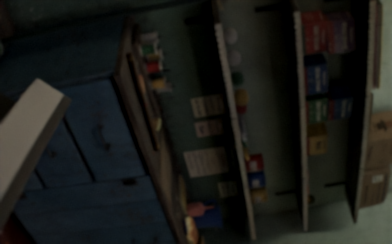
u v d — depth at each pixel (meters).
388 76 2.184
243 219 2.875
